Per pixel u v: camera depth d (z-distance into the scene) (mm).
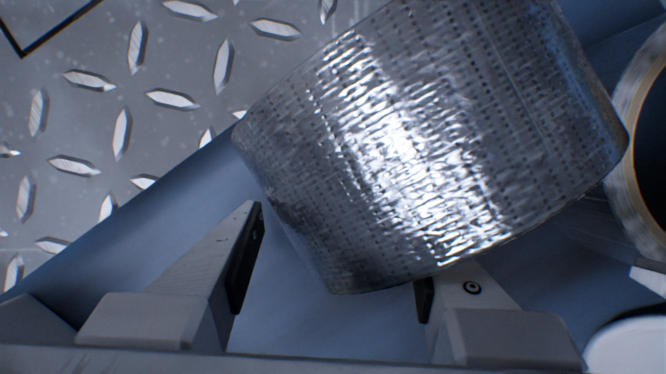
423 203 70
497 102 68
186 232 170
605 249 136
